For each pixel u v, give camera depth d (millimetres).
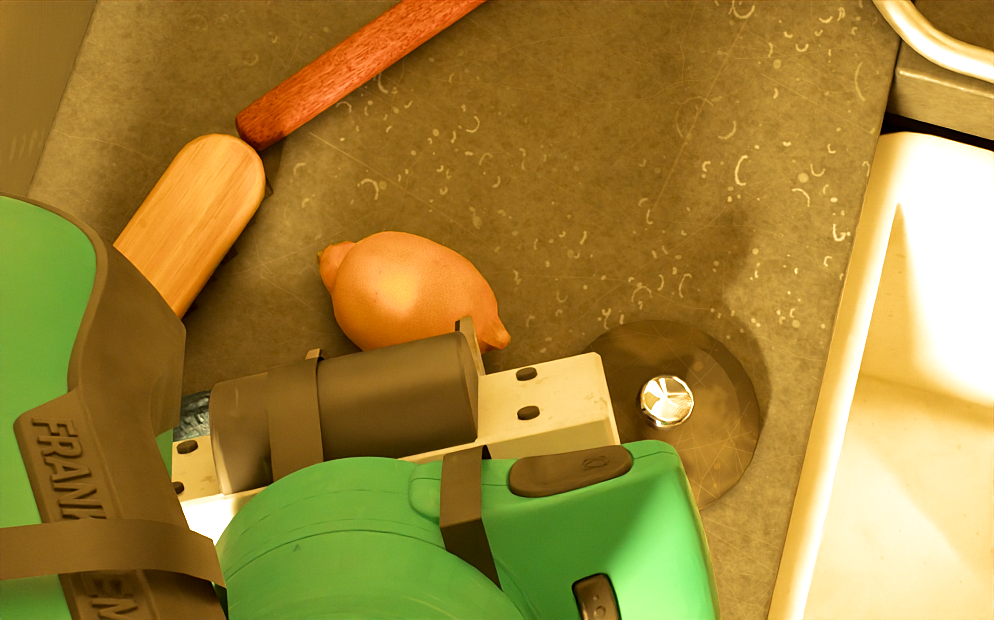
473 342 711
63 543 341
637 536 537
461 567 509
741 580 810
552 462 550
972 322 1019
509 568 528
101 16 867
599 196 854
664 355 827
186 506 587
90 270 432
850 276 894
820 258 851
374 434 583
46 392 392
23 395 389
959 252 950
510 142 859
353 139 856
